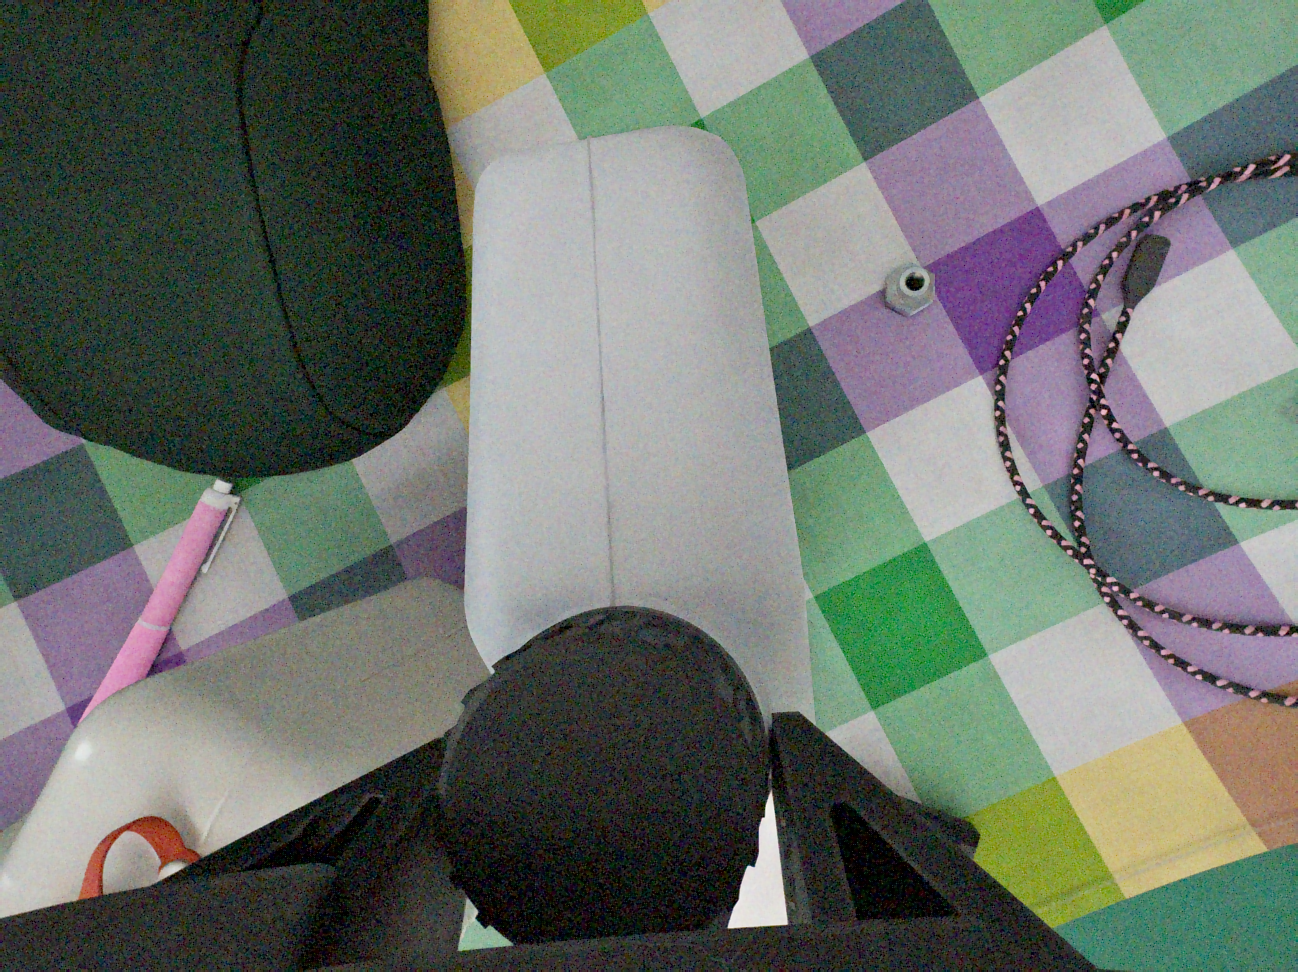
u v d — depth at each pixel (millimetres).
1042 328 353
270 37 276
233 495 381
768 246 366
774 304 365
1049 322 353
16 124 276
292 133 274
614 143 163
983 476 352
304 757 200
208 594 383
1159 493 345
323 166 278
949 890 98
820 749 117
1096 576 339
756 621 131
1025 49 360
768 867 333
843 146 365
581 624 104
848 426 358
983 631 349
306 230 278
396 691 245
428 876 103
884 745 350
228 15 278
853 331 360
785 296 364
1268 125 349
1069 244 353
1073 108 356
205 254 280
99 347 295
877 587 354
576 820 99
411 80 327
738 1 373
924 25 364
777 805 124
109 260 283
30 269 286
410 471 377
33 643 390
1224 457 343
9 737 388
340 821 103
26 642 390
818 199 365
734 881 97
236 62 272
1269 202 347
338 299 288
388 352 308
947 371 356
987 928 94
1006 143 358
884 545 354
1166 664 341
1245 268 346
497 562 132
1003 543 350
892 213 361
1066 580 346
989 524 351
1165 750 340
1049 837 342
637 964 68
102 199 278
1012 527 350
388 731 222
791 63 369
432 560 374
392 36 323
